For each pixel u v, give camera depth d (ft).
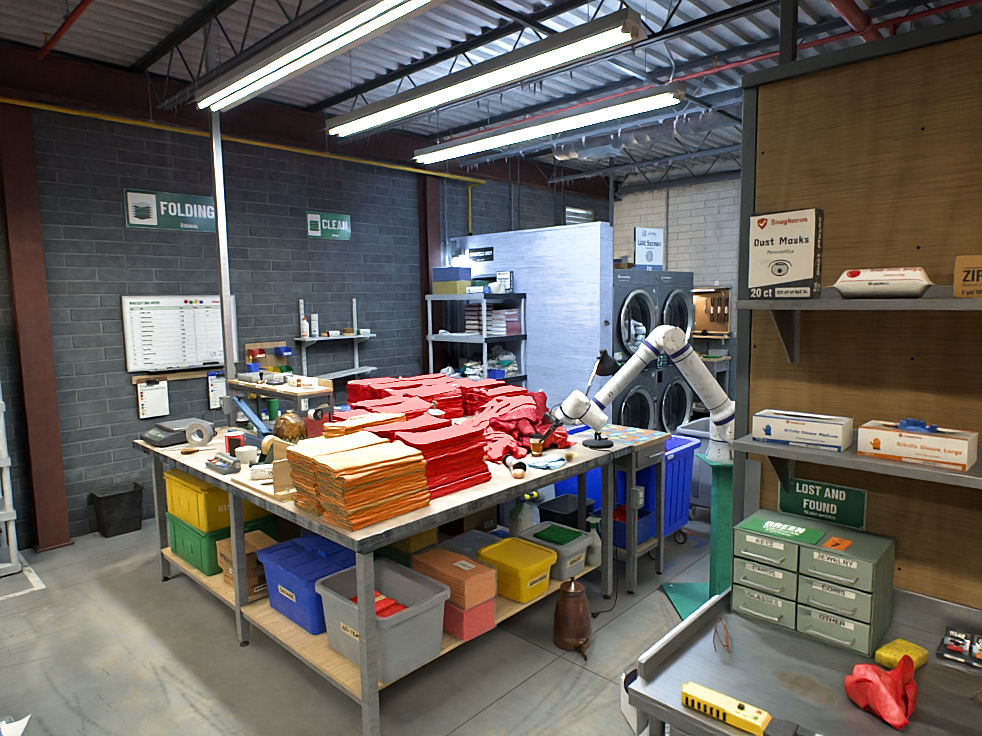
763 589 5.753
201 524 11.697
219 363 18.024
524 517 12.639
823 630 5.422
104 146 15.678
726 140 24.478
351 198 20.937
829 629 5.387
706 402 10.622
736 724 4.372
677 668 5.082
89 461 15.866
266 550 10.476
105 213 15.781
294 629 9.789
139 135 16.224
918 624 5.597
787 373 6.223
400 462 8.194
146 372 16.700
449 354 24.354
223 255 13.740
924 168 5.307
